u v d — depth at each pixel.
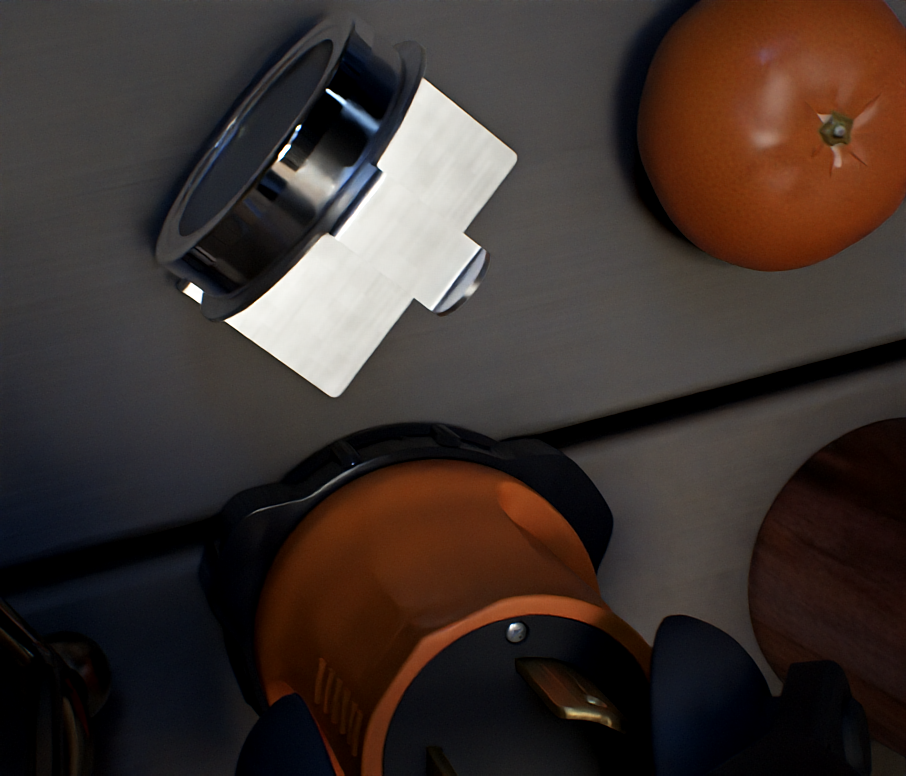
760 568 0.343
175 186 0.299
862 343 0.344
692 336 0.333
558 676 0.253
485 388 0.323
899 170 0.299
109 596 0.311
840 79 0.289
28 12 0.287
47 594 0.309
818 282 0.338
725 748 0.232
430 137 0.309
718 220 0.299
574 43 0.314
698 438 0.338
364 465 0.306
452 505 0.291
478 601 0.258
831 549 0.325
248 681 0.309
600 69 0.316
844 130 0.291
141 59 0.293
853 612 0.315
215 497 0.313
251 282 0.257
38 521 0.305
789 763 0.211
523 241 0.319
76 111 0.292
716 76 0.290
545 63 0.313
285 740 0.240
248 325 0.307
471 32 0.308
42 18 0.287
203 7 0.294
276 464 0.315
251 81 0.299
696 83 0.292
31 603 0.308
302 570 0.293
